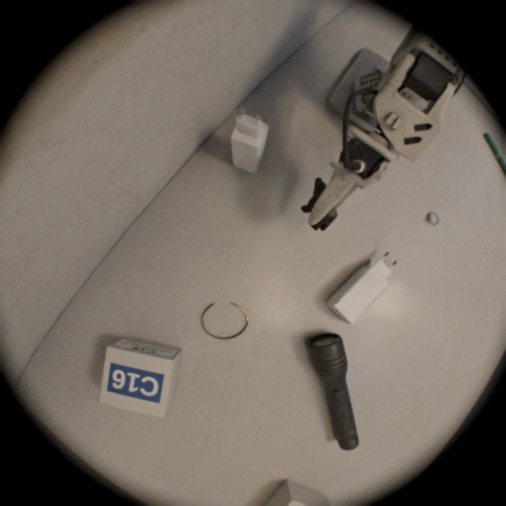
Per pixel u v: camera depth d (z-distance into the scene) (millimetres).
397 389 335
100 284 328
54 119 145
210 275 337
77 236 253
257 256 343
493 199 374
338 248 350
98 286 327
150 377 277
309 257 347
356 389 332
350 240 352
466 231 365
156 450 310
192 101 265
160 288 332
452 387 340
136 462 306
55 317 315
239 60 278
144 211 341
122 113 195
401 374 338
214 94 290
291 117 366
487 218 370
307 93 372
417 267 354
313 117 368
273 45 314
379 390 334
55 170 175
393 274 351
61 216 213
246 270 340
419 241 358
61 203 203
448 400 337
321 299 342
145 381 276
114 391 273
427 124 192
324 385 331
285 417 324
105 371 275
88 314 323
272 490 312
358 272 336
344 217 355
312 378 331
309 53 380
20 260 197
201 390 322
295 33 335
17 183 150
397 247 355
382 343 341
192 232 341
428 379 339
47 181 174
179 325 329
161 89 213
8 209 156
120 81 170
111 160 223
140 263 334
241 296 337
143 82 189
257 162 317
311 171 359
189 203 345
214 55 236
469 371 343
